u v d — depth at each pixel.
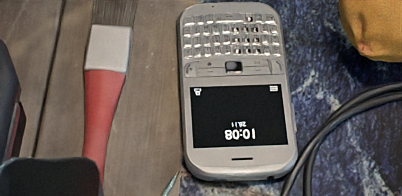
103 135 0.512
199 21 0.548
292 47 0.557
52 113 0.529
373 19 0.506
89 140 0.510
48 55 0.550
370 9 0.506
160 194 0.500
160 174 0.511
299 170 0.508
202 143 0.506
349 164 0.517
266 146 0.506
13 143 0.410
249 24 0.549
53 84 0.539
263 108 0.519
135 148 0.519
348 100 0.534
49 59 0.549
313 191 0.507
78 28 0.560
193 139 0.507
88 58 0.537
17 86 0.414
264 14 0.553
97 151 0.507
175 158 0.516
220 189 0.506
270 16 0.552
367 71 0.549
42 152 0.516
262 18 0.551
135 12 0.565
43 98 0.537
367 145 0.523
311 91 0.541
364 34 0.514
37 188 0.338
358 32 0.517
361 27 0.515
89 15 0.565
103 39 0.544
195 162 0.500
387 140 0.525
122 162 0.514
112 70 0.534
